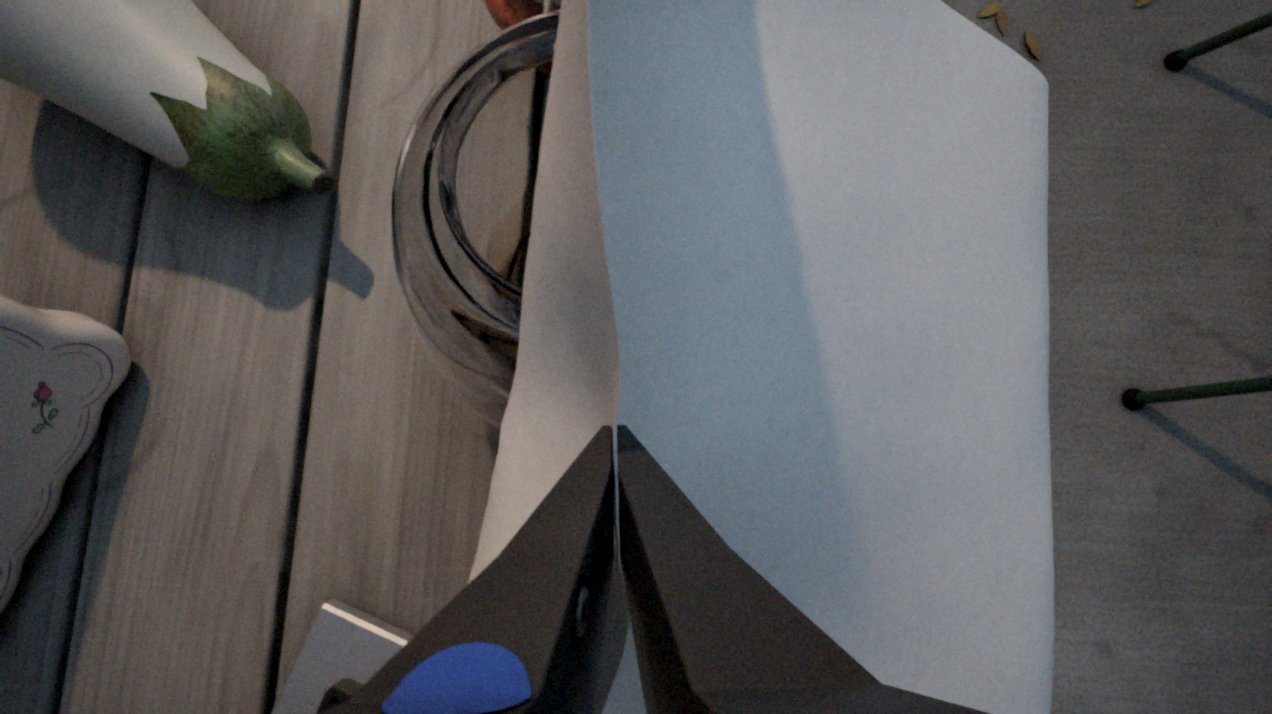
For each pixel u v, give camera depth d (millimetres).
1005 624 183
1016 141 202
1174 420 779
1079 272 810
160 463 261
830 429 146
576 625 69
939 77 184
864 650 164
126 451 262
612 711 146
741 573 69
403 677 56
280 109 240
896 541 163
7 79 240
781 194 135
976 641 179
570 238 96
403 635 240
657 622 70
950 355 172
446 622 63
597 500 84
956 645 177
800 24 149
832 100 153
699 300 127
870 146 160
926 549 169
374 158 275
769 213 133
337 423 259
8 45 223
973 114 191
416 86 279
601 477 90
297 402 262
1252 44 843
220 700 246
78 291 273
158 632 251
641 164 125
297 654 247
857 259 150
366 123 278
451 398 259
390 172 274
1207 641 741
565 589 67
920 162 173
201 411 263
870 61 165
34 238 278
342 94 283
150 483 260
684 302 126
